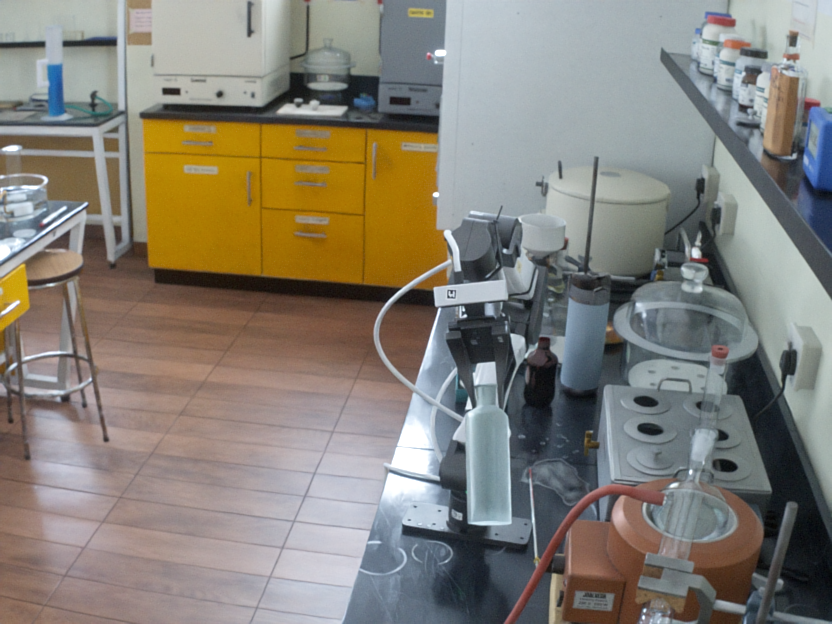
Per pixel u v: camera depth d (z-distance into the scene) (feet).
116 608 8.762
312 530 10.146
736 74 6.156
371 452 11.666
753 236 7.254
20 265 9.981
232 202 15.452
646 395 5.606
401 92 14.780
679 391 5.689
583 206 8.367
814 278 5.509
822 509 4.766
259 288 16.212
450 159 9.541
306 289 16.111
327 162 15.011
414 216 15.166
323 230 15.441
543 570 3.738
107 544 9.675
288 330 14.839
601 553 4.117
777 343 6.281
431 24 14.324
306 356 14.030
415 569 4.802
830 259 3.104
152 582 9.170
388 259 15.488
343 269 15.648
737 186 7.981
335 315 15.445
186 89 15.167
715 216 8.005
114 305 15.469
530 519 5.242
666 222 9.495
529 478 5.598
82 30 16.951
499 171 9.524
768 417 6.064
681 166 9.264
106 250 17.886
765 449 6.001
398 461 5.747
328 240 15.494
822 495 4.890
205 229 15.686
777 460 5.726
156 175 15.436
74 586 8.999
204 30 14.766
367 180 15.041
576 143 9.319
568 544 4.197
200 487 10.779
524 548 4.992
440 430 6.107
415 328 15.102
